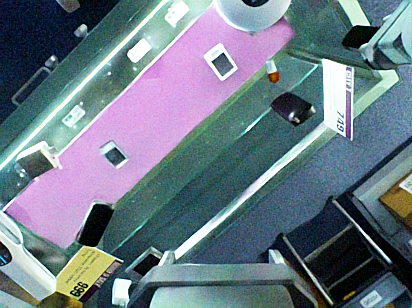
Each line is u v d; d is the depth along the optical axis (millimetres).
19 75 1426
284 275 210
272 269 218
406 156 2015
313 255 1942
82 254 711
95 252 717
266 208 2031
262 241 2134
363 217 2252
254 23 570
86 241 675
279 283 204
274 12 570
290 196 2034
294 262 2280
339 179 2067
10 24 1342
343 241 1951
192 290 200
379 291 1744
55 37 1397
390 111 1942
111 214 666
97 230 670
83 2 1368
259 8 561
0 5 1309
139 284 222
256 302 186
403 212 1850
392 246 2168
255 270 217
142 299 207
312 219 2154
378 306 1693
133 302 207
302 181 2008
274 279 205
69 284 736
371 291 1770
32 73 1434
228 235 2050
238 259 2151
